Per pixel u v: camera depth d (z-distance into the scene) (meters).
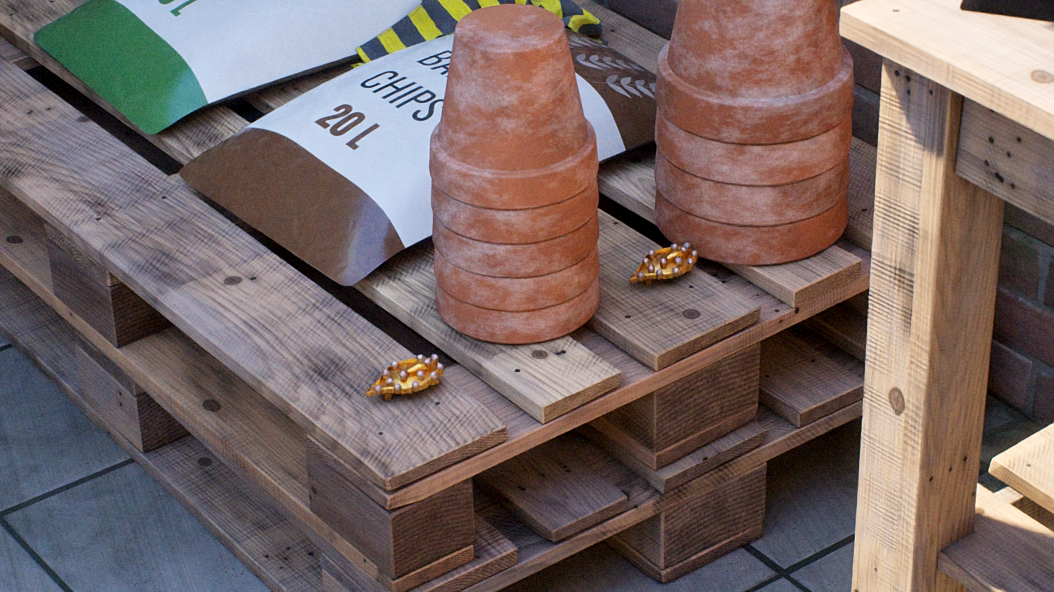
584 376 2.433
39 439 2.866
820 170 2.561
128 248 2.663
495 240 2.417
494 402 2.437
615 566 2.640
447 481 2.348
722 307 2.535
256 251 2.651
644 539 2.601
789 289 2.564
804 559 2.647
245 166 2.723
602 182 2.772
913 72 1.904
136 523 2.724
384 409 2.392
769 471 2.781
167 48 2.927
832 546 2.665
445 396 2.409
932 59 1.838
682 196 2.595
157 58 2.923
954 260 1.971
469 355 2.472
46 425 2.890
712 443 2.581
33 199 2.763
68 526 2.722
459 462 2.353
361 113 2.712
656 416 2.504
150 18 2.975
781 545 2.667
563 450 2.575
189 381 2.661
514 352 2.473
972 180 1.905
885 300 2.027
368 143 2.673
